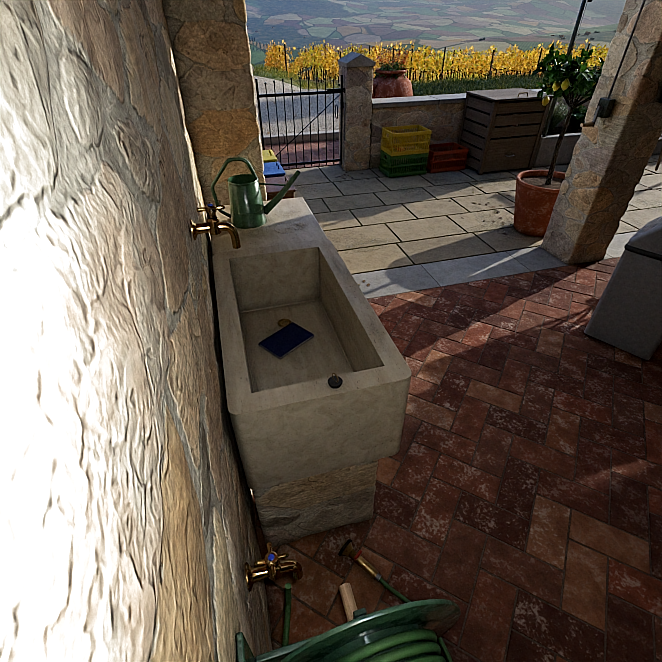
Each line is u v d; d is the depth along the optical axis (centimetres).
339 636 58.7
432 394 218.6
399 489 175.7
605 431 198.7
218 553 58.0
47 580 15.8
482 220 396.5
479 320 269.8
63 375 20.2
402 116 498.5
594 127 282.5
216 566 55.9
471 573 149.4
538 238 364.5
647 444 192.6
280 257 170.3
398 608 59.0
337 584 146.8
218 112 196.2
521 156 505.6
